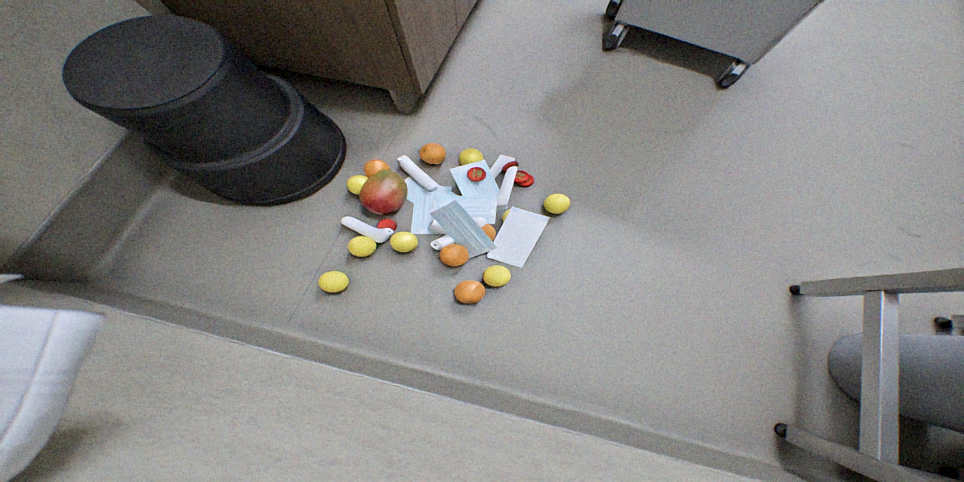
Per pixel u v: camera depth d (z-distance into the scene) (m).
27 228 0.671
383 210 0.792
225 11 0.718
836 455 0.566
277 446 0.307
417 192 0.868
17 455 0.170
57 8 0.602
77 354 0.204
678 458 0.553
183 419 0.314
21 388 0.176
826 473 0.664
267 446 0.303
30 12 0.575
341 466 0.300
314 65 0.834
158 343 0.507
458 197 0.841
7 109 0.591
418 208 0.855
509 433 0.487
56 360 0.194
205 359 0.487
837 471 0.666
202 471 0.250
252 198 0.817
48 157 0.662
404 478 0.306
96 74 0.553
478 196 0.829
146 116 0.542
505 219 0.796
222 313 0.774
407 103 0.953
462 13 0.894
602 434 0.588
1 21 0.551
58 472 0.216
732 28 0.838
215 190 0.801
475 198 0.829
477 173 0.822
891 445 0.519
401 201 0.810
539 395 0.714
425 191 0.867
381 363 0.715
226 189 0.771
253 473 0.262
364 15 0.637
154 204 0.866
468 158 0.838
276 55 0.830
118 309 0.632
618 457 0.498
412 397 0.544
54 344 0.196
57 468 0.219
